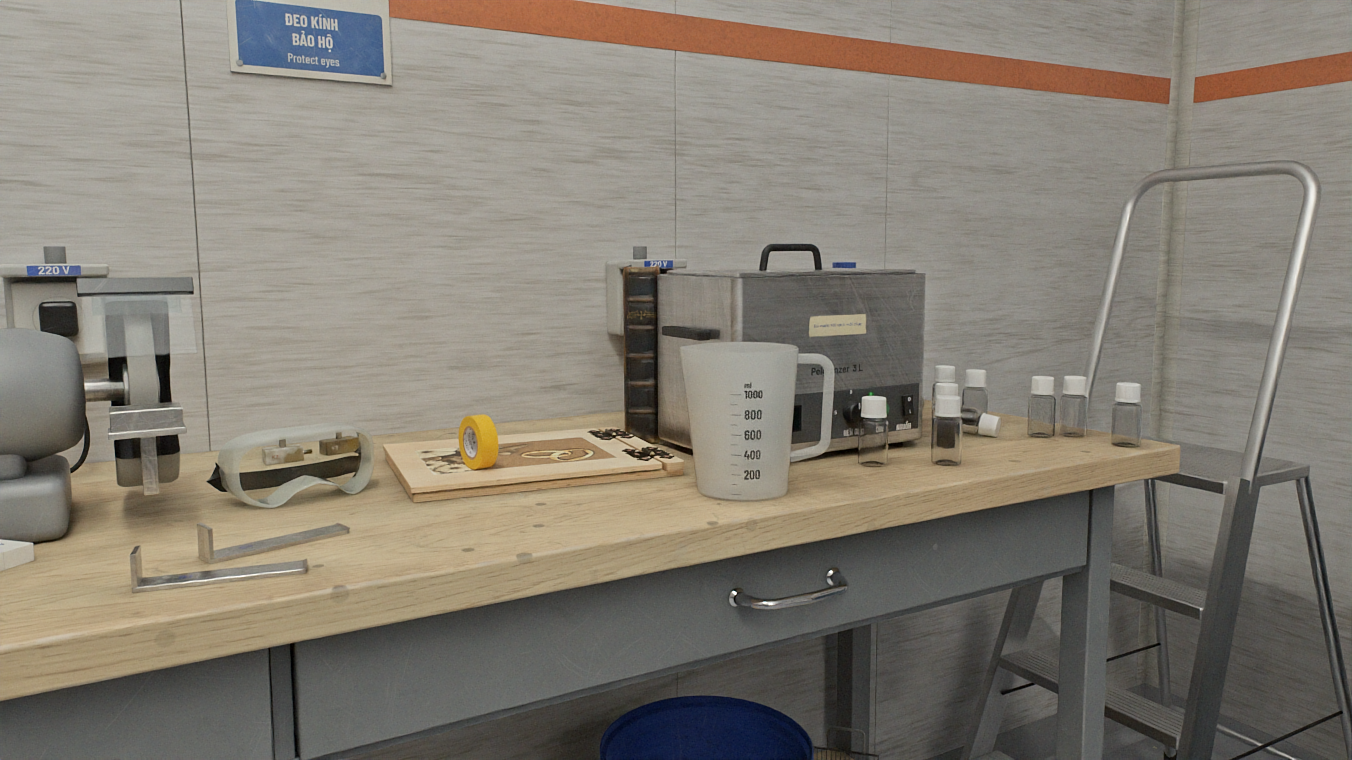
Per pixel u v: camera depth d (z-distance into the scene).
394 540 0.871
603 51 1.486
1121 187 2.126
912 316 1.243
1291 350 2.018
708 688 1.708
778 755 1.384
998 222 1.949
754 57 1.621
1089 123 2.053
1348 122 1.904
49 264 1.093
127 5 1.175
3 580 0.774
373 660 0.828
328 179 1.307
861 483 1.075
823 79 1.698
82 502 1.011
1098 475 1.201
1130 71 2.100
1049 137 1.997
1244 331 2.098
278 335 1.295
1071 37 1.998
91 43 1.160
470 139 1.397
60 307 1.102
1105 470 1.206
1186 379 2.215
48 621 0.688
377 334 1.360
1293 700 2.063
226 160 1.244
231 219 1.253
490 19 1.393
